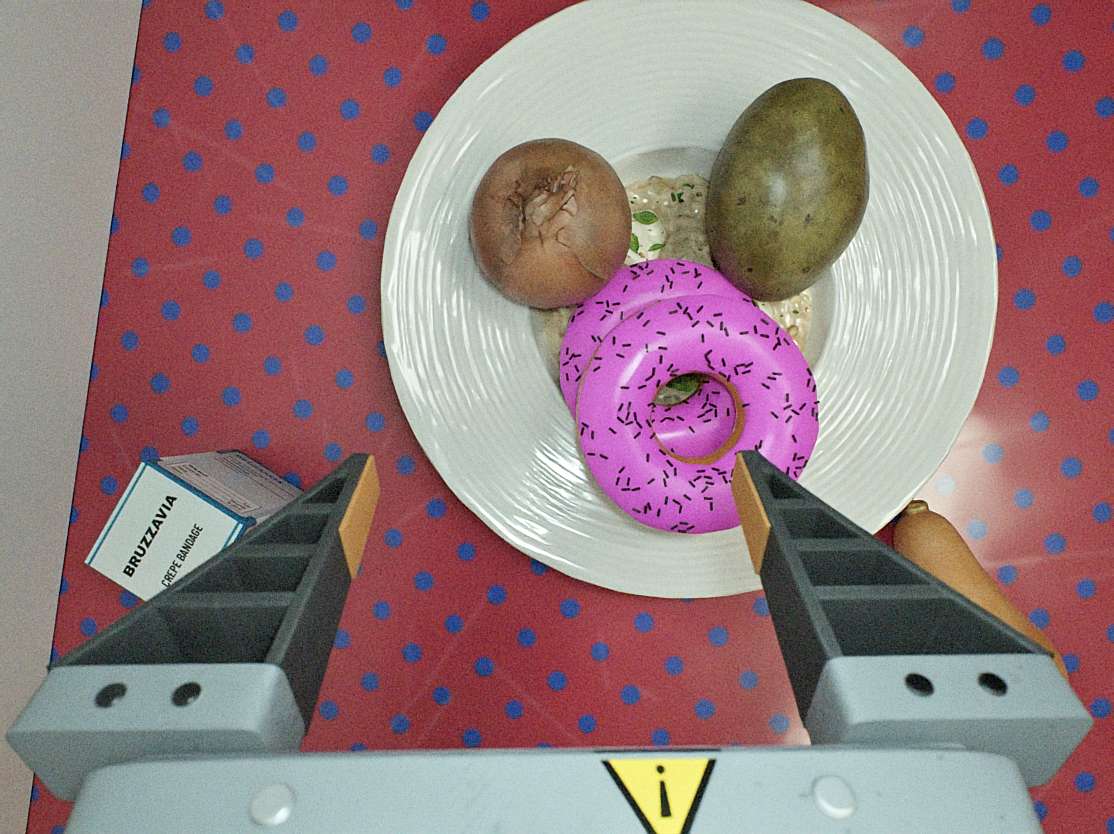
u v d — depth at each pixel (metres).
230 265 0.400
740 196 0.297
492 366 0.360
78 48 0.358
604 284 0.320
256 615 0.133
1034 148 0.377
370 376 0.399
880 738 0.114
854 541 0.146
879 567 0.146
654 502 0.295
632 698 0.400
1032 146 0.377
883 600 0.133
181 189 0.400
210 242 0.400
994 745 0.115
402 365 0.352
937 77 0.377
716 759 0.100
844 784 0.096
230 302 0.401
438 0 0.388
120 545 0.322
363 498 0.166
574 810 0.094
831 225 0.296
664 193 0.364
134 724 0.109
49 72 0.344
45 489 0.388
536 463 0.359
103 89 0.379
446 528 0.401
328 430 0.402
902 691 0.114
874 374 0.350
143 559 0.322
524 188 0.287
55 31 0.343
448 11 0.388
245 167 0.397
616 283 0.333
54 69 0.346
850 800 0.095
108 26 0.375
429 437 0.352
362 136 0.394
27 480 0.375
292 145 0.396
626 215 0.307
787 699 0.396
